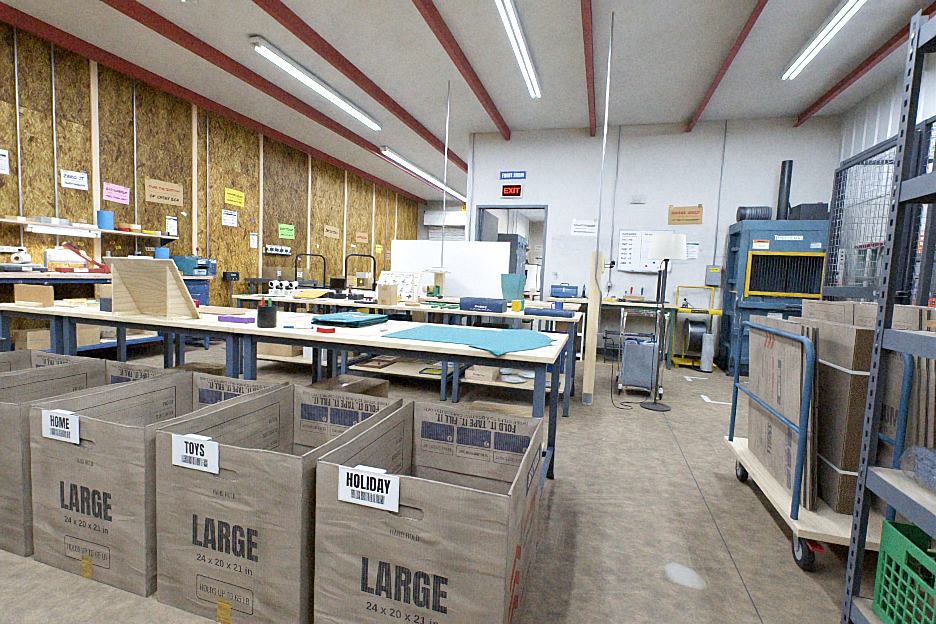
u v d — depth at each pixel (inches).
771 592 60.12
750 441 90.69
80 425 55.80
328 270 355.64
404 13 145.37
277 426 71.74
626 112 221.14
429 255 208.55
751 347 89.73
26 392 75.63
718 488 90.52
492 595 40.94
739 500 85.80
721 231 229.14
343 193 368.76
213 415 59.29
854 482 65.77
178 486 51.45
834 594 60.28
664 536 72.37
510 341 76.11
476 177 264.82
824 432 71.39
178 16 153.10
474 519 40.99
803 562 64.14
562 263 253.40
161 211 218.93
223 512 49.74
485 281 201.28
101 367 86.85
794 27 143.45
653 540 71.10
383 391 94.39
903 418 59.75
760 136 221.55
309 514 47.94
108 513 55.11
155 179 214.98
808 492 66.95
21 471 59.51
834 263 142.53
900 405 60.03
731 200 226.96
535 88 188.17
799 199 218.44
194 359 190.55
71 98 179.51
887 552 50.22
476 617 41.56
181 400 79.45
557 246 253.62
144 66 193.49
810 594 60.07
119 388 68.78
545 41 158.60
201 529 50.85
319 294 168.47
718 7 134.95
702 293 233.49
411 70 185.92
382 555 44.14
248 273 275.40
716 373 211.32
